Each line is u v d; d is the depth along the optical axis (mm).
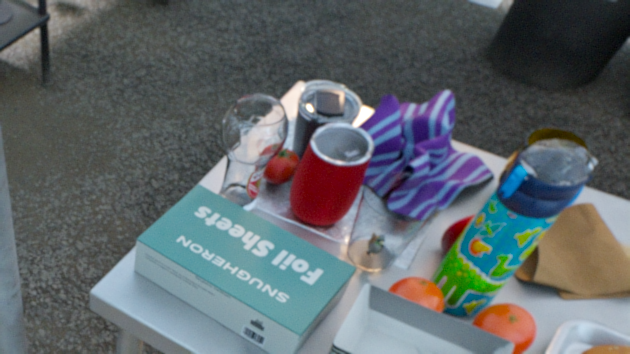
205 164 2446
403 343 815
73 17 2938
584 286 929
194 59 2820
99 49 2819
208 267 837
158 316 864
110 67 2753
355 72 2819
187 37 2908
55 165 2392
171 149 2483
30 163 2389
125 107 2610
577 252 956
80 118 2554
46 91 2634
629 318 904
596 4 2542
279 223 978
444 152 1011
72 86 2664
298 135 1015
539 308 907
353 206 1007
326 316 878
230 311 834
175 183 2377
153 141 2504
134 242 2197
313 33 2970
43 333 1956
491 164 1075
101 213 2266
